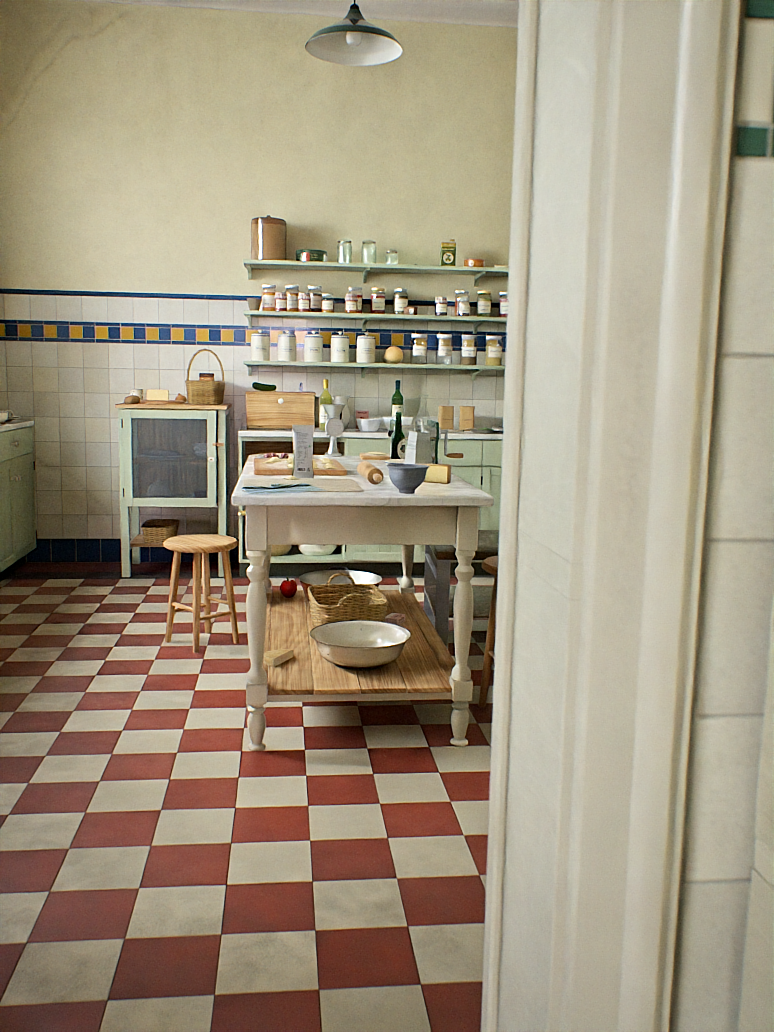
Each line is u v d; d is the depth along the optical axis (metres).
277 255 5.555
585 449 0.761
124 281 5.706
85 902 2.127
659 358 0.736
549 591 0.834
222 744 3.051
